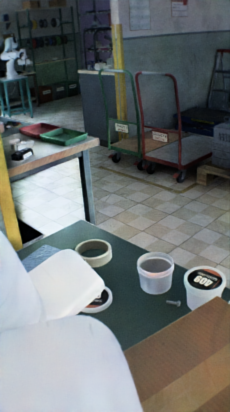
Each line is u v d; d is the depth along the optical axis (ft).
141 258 2.735
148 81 12.888
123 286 2.764
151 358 1.511
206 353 1.511
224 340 1.566
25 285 0.808
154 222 8.874
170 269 2.588
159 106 13.679
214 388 1.352
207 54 14.890
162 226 8.688
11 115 18.561
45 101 22.634
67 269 1.188
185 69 14.147
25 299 0.811
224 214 9.000
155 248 7.904
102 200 10.083
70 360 0.588
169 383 1.393
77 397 0.564
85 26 24.035
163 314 2.475
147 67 12.653
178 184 10.703
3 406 0.549
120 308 2.555
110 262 3.044
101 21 22.887
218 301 1.790
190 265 7.295
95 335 0.632
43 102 22.556
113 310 2.541
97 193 10.494
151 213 9.275
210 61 15.172
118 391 0.546
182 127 14.249
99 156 13.205
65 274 1.179
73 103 21.832
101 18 22.789
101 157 13.100
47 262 1.199
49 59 23.443
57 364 0.584
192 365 1.462
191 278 2.467
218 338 1.579
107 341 0.635
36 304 0.922
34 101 22.962
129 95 12.437
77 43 24.567
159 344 1.577
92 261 2.971
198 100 15.319
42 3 21.812
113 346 0.637
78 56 24.954
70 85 23.517
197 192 10.167
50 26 22.728
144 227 8.699
